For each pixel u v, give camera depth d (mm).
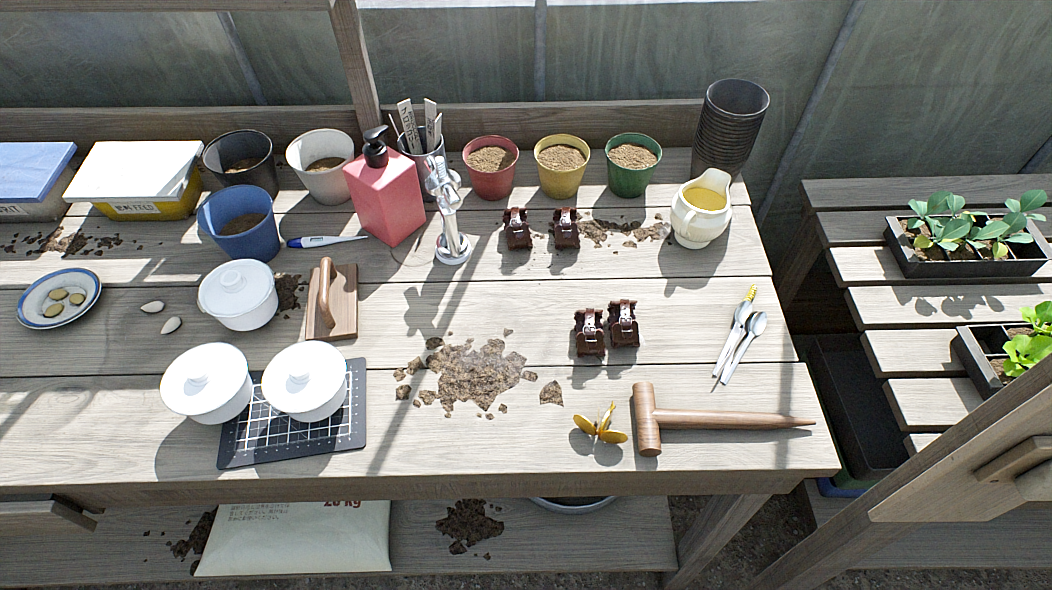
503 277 923
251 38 1094
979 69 1169
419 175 973
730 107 957
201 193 1039
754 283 911
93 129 1055
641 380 815
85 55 1119
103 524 1302
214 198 913
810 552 927
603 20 1075
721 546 1091
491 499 1321
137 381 823
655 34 1098
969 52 1140
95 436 777
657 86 1183
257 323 836
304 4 710
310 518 1247
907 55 1142
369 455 756
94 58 1124
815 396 799
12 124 1046
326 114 1034
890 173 1374
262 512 1253
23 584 1235
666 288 907
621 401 797
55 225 997
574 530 1281
